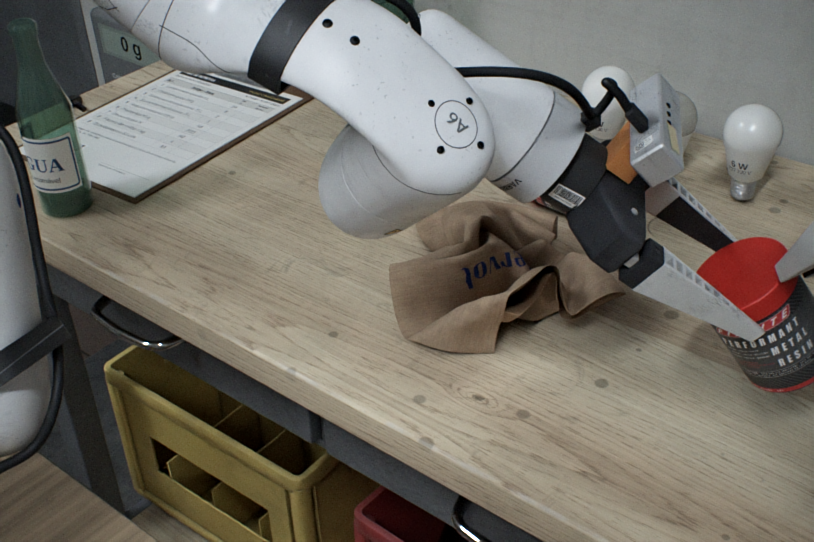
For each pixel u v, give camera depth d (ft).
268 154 4.116
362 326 3.186
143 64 5.867
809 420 2.786
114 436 6.715
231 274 3.440
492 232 3.243
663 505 2.559
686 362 2.997
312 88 1.870
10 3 8.135
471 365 3.018
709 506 2.552
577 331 3.130
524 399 2.890
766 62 3.852
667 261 2.331
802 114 3.857
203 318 3.247
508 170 2.258
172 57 2.010
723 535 2.477
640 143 2.190
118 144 4.197
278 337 3.156
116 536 2.837
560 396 2.896
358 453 3.352
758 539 2.464
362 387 2.955
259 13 1.913
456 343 3.037
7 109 8.993
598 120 2.268
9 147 2.013
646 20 4.085
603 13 4.193
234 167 4.038
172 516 5.420
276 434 5.609
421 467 2.822
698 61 4.025
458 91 1.955
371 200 2.067
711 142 4.071
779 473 2.633
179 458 5.223
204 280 3.417
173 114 4.405
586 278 3.112
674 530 2.494
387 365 3.030
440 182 1.932
